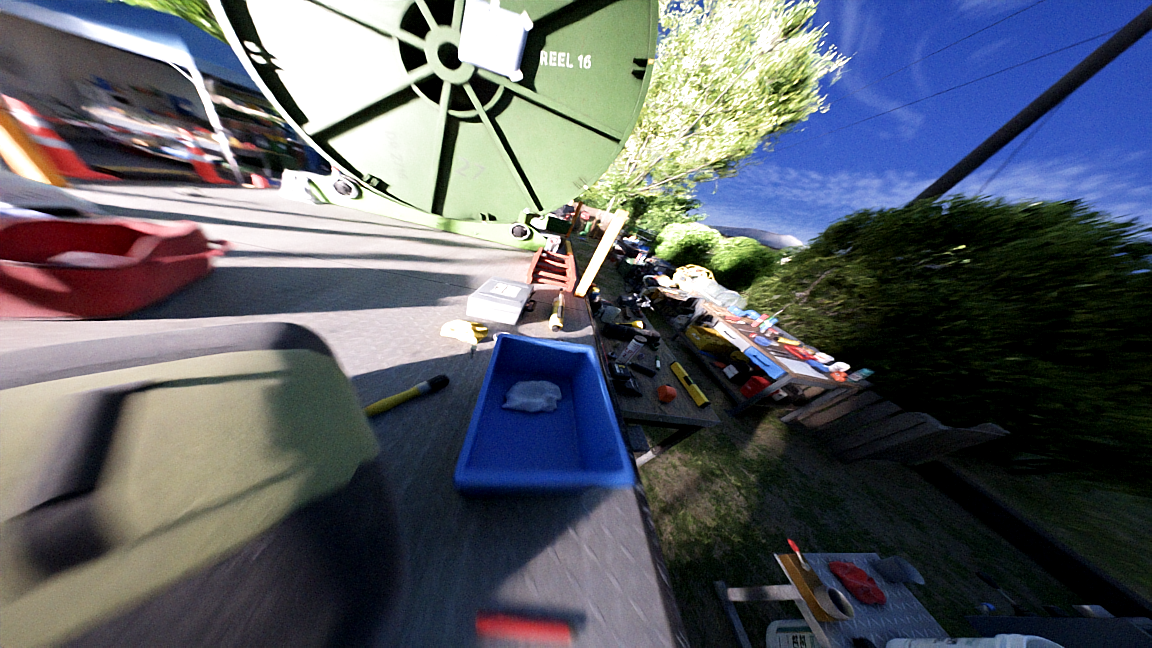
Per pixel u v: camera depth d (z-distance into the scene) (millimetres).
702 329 3017
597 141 1695
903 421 1669
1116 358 1894
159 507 167
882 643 725
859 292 3612
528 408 586
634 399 961
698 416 968
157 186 1279
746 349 2129
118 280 503
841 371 1906
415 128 1622
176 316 584
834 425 1984
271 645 140
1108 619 608
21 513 134
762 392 1890
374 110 1558
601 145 1711
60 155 2869
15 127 888
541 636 301
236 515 173
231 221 1130
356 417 273
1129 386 1874
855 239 3880
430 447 466
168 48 3396
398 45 1359
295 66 1423
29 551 131
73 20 3215
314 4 1279
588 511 437
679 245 8630
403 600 217
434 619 292
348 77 1458
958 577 1313
